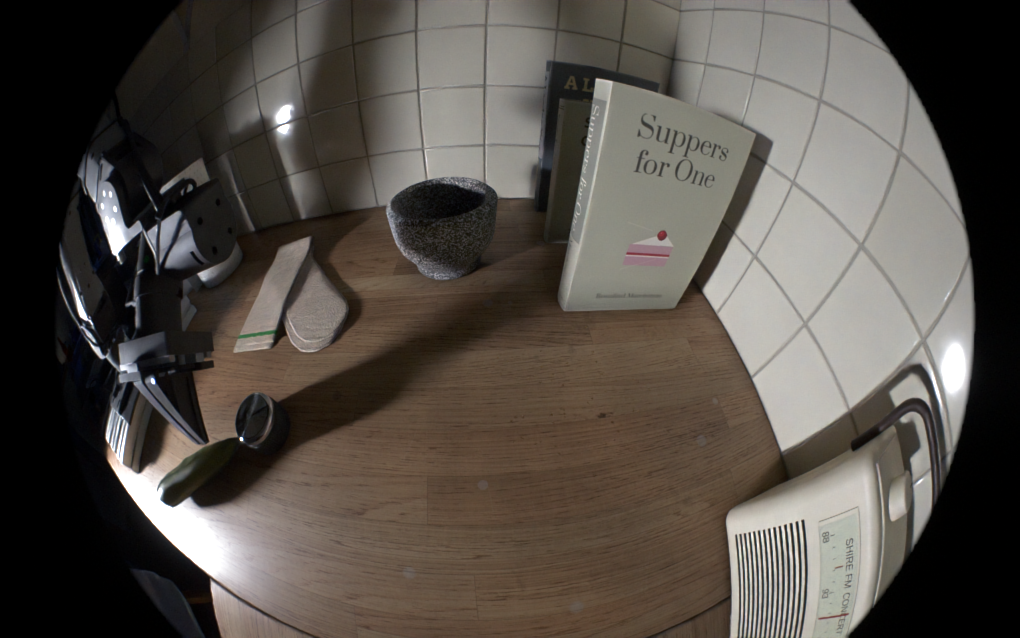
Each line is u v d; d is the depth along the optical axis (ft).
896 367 0.211
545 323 0.989
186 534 0.255
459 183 1.090
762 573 0.289
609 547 0.521
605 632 0.356
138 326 0.249
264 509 0.468
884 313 0.266
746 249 0.846
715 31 0.560
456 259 0.974
